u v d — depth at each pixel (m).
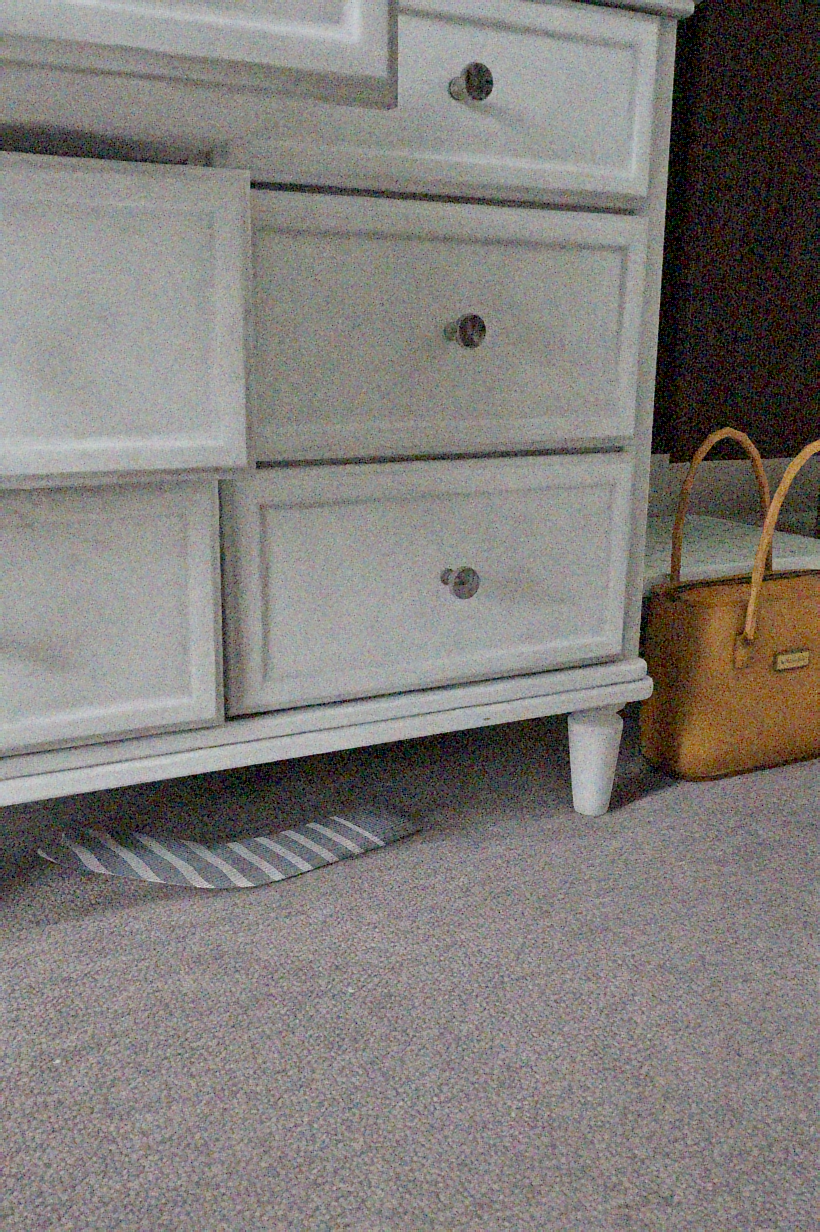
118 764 0.863
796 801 1.178
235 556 0.877
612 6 0.938
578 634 1.047
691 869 1.025
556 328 0.966
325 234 0.857
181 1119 0.693
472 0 0.864
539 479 0.985
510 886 0.989
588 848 1.064
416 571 0.955
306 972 0.853
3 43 0.466
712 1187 0.642
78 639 0.822
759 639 1.208
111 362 0.713
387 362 0.902
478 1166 0.656
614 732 1.110
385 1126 0.689
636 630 1.095
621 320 0.993
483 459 0.965
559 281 0.958
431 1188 0.639
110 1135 0.678
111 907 0.946
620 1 0.924
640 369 1.031
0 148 0.757
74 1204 0.624
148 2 0.488
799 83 1.265
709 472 1.755
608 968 0.863
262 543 0.887
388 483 0.920
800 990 0.837
